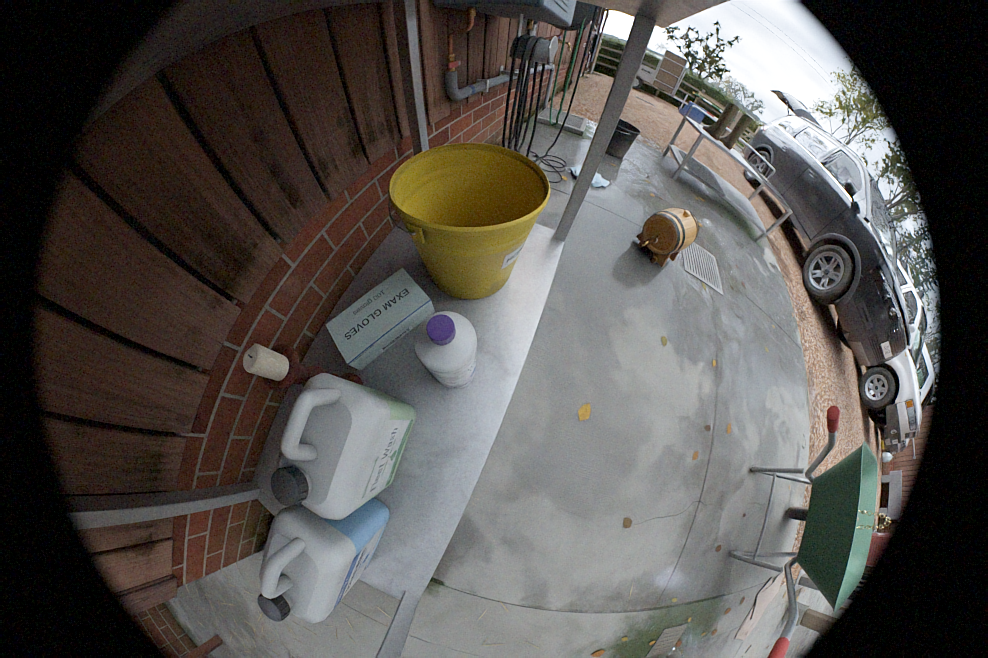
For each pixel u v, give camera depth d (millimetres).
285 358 262
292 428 179
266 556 147
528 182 428
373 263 601
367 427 247
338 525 237
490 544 523
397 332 488
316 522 214
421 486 404
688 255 1016
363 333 452
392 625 193
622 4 95
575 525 548
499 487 595
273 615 85
